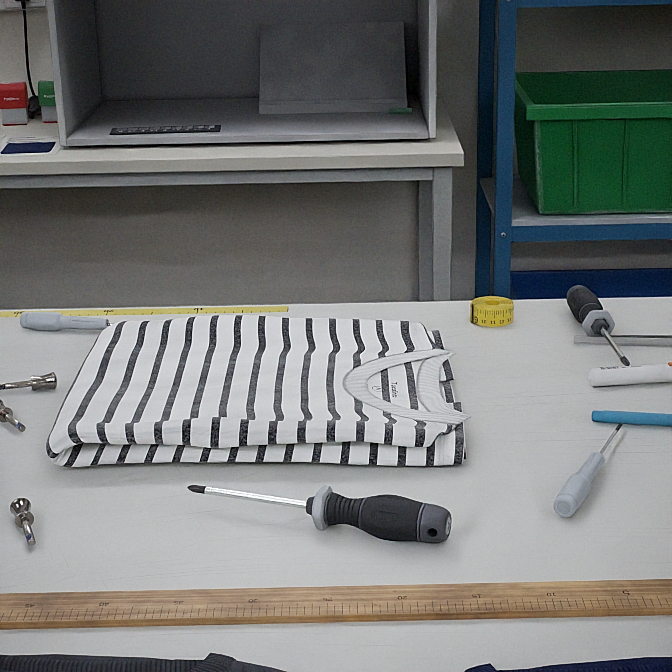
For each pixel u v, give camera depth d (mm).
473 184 3020
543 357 1309
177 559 952
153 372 1237
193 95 2852
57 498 1046
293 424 1083
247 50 2819
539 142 2594
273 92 2695
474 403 1205
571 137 2589
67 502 1039
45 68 2931
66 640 857
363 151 2432
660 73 2905
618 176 2623
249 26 2801
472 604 877
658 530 977
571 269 3090
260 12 2791
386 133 2480
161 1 2784
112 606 884
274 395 1177
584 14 2888
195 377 1224
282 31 2758
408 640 849
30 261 3087
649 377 1231
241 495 1008
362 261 3085
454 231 3059
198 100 2833
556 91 2917
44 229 3060
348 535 980
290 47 2741
